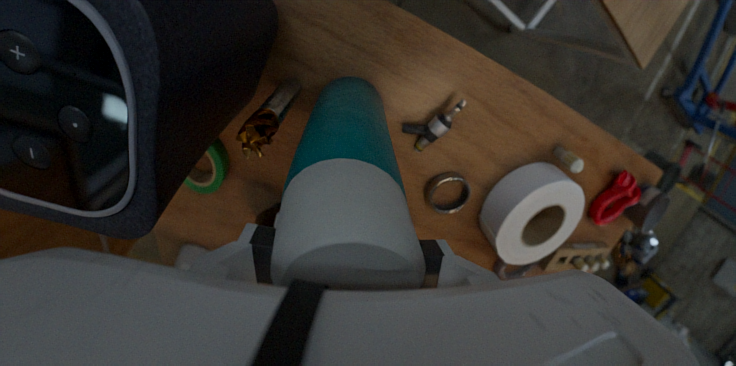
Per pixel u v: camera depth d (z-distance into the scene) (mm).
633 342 71
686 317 4385
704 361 3461
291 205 71
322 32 171
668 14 577
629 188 509
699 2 1775
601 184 523
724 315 3900
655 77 1858
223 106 86
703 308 4227
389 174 114
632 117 1913
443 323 60
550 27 1188
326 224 66
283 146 186
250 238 60
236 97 103
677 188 3344
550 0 978
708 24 1996
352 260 71
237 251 50
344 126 118
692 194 4021
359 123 129
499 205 344
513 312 74
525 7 1071
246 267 54
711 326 3989
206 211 142
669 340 73
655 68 1808
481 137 317
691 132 2760
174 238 114
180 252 112
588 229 585
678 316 4503
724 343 3687
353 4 176
